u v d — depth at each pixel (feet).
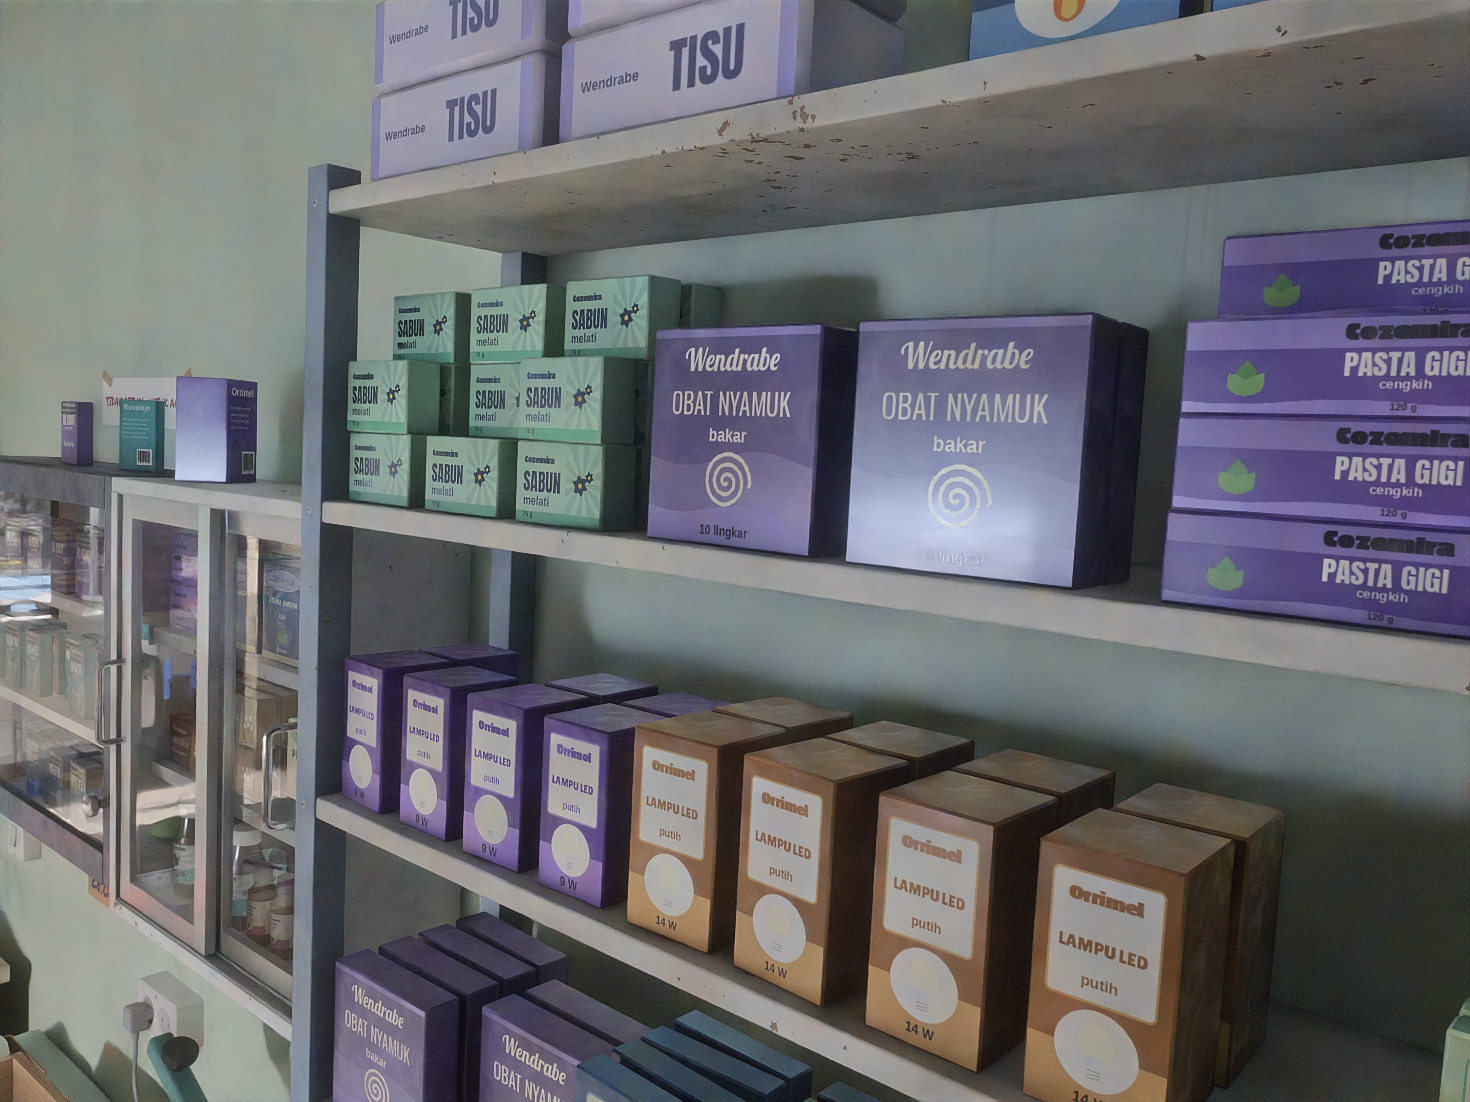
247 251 4.796
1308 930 2.192
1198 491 1.616
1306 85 1.644
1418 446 1.442
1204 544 1.614
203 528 3.897
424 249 3.982
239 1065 5.066
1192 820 1.913
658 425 2.308
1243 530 1.580
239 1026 5.055
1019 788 2.050
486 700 2.693
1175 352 2.322
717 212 2.738
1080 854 1.752
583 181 2.482
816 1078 2.976
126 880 4.406
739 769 2.288
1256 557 1.571
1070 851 1.762
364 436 3.009
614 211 2.788
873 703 2.825
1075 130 1.922
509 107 2.579
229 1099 5.139
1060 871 1.773
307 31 4.435
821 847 2.065
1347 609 1.502
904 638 2.761
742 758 2.293
